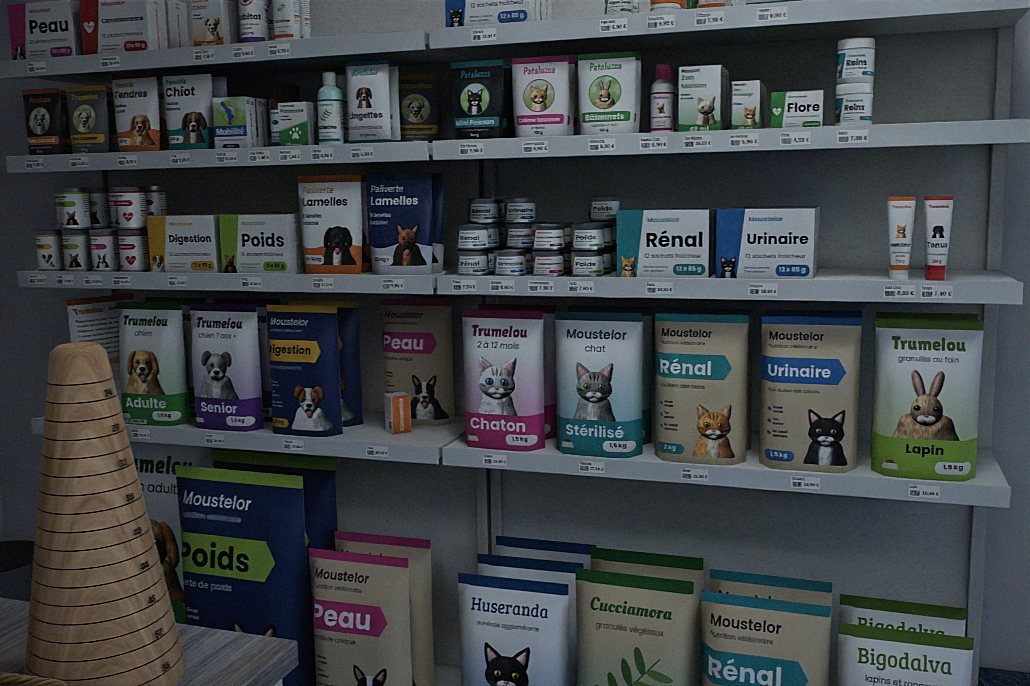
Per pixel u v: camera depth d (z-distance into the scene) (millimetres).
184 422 2617
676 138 2038
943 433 1981
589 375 2203
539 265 2196
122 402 2629
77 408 1123
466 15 2164
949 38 2145
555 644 2270
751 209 2034
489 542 2681
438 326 2520
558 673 2285
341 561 2451
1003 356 2257
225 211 2794
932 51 2160
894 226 1956
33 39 2540
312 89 2650
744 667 2118
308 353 2432
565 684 2302
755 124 2003
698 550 2499
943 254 1931
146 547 1176
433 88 2426
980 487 1951
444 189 2572
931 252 1938
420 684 2551
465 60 2479
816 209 2047
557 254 2193
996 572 2332
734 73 2299
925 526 2314
